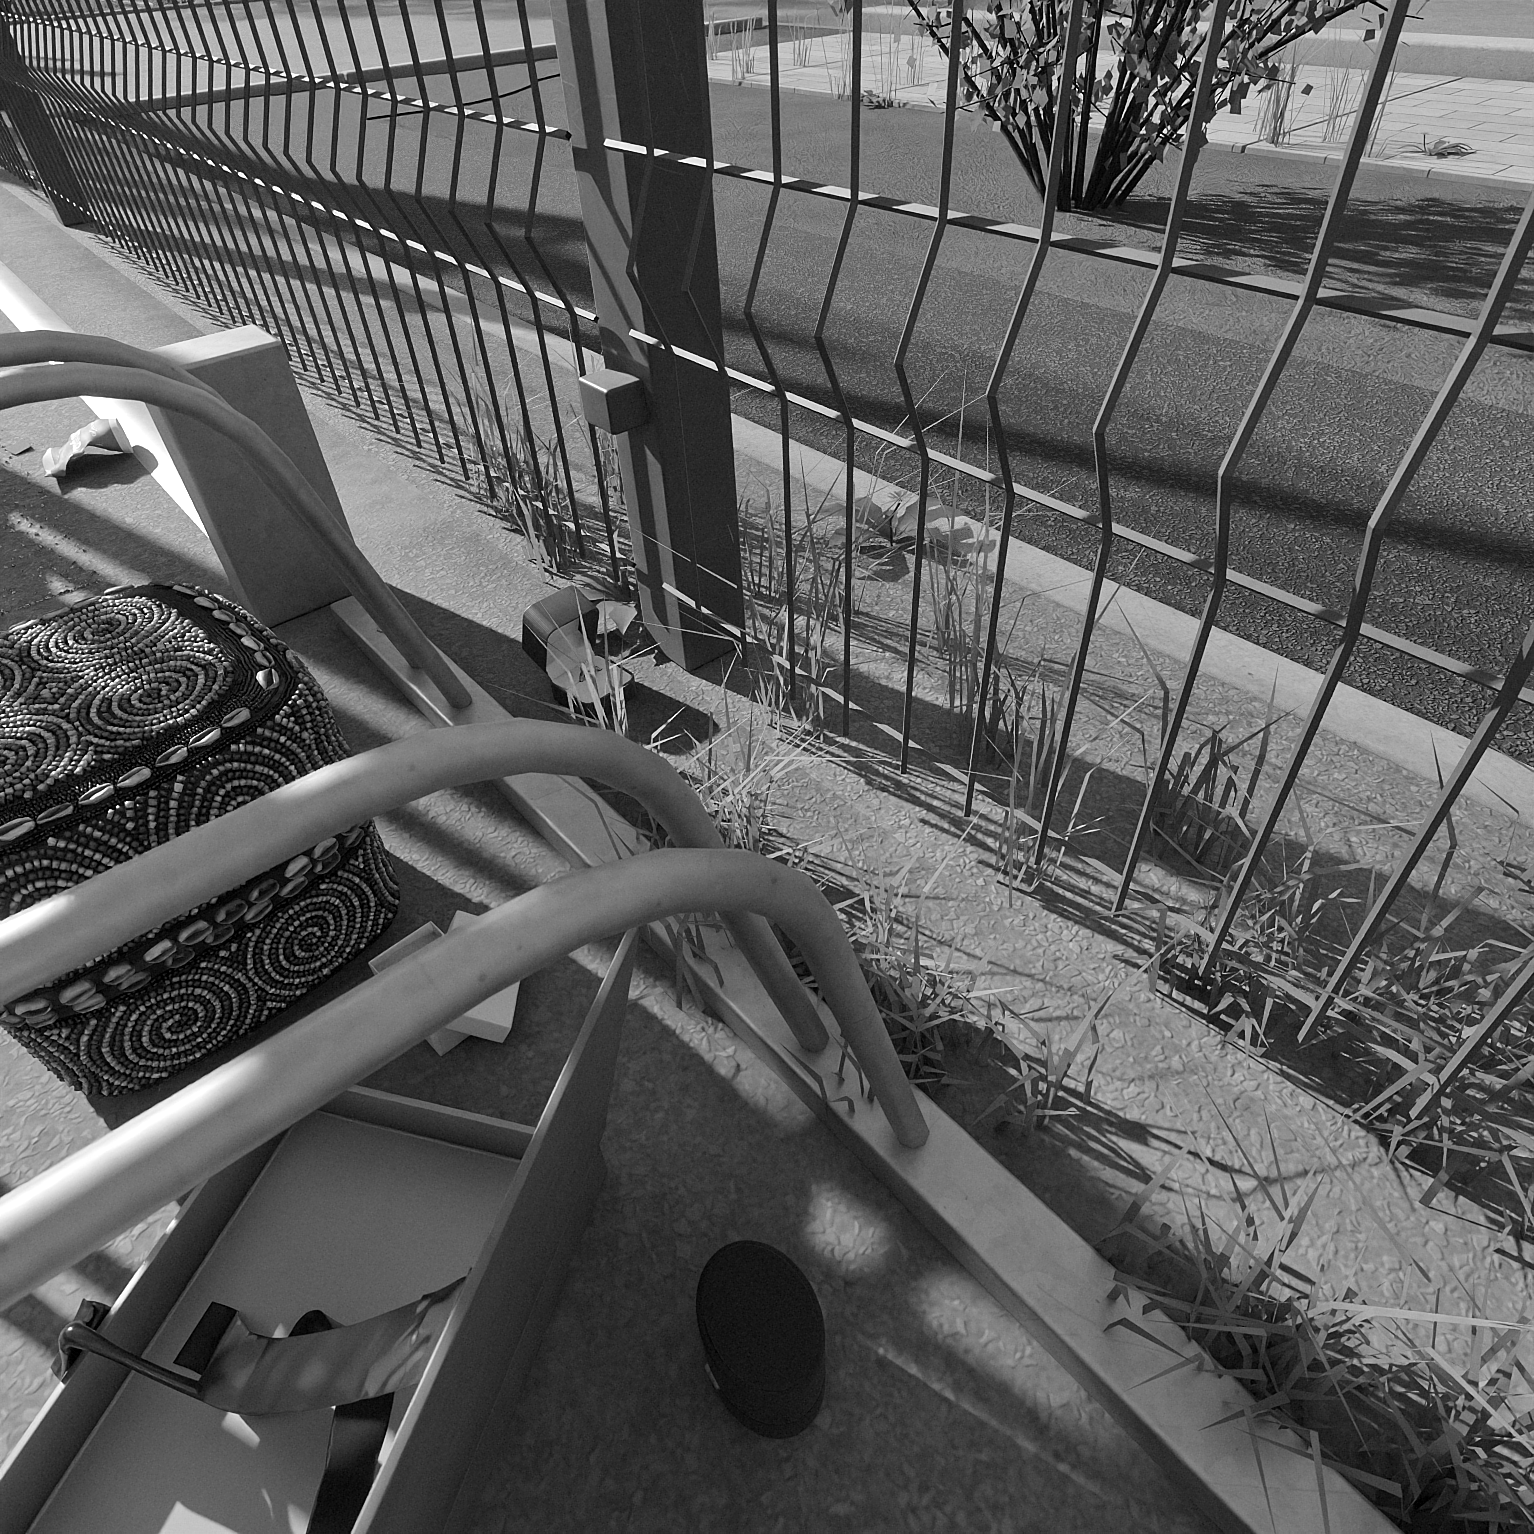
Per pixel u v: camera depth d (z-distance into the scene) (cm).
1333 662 34.9
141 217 140.1
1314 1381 37.6
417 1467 24.0
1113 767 67.3
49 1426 37.2
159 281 166.3
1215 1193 45.5
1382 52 25.8
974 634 68.6
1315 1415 38.9
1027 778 66.8
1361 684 74.7
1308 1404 38.5
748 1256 38.7
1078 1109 48.8
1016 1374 40.3
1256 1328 35.2
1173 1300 38.5
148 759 43.5
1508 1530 34.0
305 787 23.0
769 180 45.2
